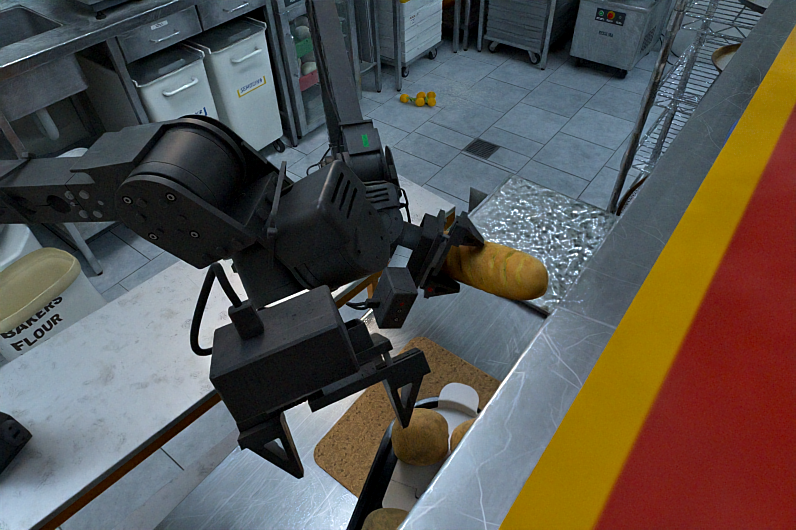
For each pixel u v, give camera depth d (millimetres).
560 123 2959
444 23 3512
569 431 53
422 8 3161
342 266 336
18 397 896
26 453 826
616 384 56
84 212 350
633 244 205
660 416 53
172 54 2323
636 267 196
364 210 359
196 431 1730
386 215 660
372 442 744
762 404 54
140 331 986
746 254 69
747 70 299
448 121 3005
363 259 339
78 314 1773
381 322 643
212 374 245
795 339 59
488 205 1078
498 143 2839
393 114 3074
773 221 73
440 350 849
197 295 1045
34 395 898
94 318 1011
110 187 332
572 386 162
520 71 3399
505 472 145
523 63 3475
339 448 740
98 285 2195
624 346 59
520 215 1054
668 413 54
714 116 266
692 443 51
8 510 766
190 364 932
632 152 1493
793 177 80
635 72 3349
